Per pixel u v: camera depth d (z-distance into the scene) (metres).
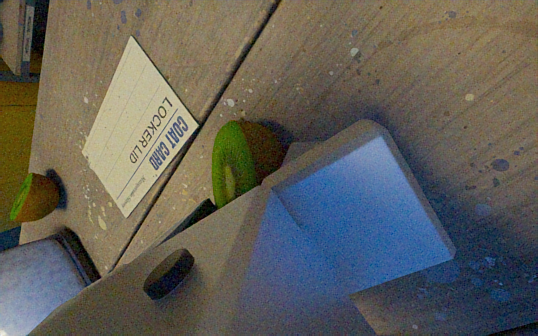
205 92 0.139
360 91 0.101
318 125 0.113
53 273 0.246
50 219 0.301
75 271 0.254
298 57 0.110
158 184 0.181
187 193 0.169
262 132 0.100
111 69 0.173
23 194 0.241
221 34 0.125
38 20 1.353
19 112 1.112
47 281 0.243
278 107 0.120
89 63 0.183
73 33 0.183
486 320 0.100
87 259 0.277
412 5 0.086
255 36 0.119
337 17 0.098
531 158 0.082
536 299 0.091
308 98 0.112
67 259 0.254
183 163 0.163
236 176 0.102
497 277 0.095
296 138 0.120
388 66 0.094
